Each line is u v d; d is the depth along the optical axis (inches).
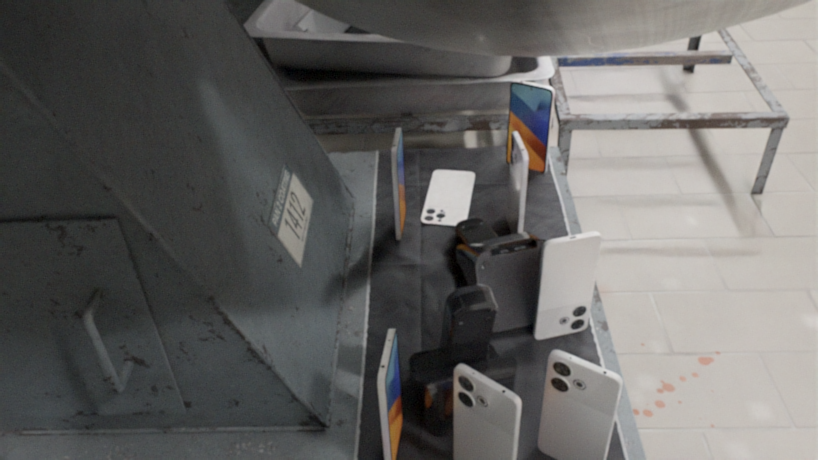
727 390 45.87
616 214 60.33
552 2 14.73
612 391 28.46
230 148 35.52
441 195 48.95
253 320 32.04
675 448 42.74
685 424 44.01
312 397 34.61
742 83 77.02
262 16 58.23
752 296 52.28
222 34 39.12
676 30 17.67
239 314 31.15
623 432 34.00
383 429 30.33
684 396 45.62
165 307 29.91
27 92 23.77
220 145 34.69
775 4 16.92
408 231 46.21
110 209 26.78
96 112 26.85
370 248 45.10
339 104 58.69
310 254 39.90
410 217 47.37
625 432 34.00
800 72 78.41
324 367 36.83
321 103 58.60
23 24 24.86
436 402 32.52
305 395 34.05
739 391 45.78
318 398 35.13
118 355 31.46
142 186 27.89
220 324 30.49
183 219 29.69
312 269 39.48
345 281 42.73
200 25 37.07
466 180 50.22
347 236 45.96
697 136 69.24
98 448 34.43
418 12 16.05
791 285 53.01
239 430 34.80
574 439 31.41
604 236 58.15
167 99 31.71
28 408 33.82
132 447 34.39
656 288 53.28
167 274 28.76
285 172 40.37
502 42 18.01
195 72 34.88
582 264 35.85
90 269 28.36
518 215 43.19
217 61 37.46
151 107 30.34
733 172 64.39
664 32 17.67
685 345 48.90
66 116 25.25
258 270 33.96
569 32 16.78
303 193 41.68
